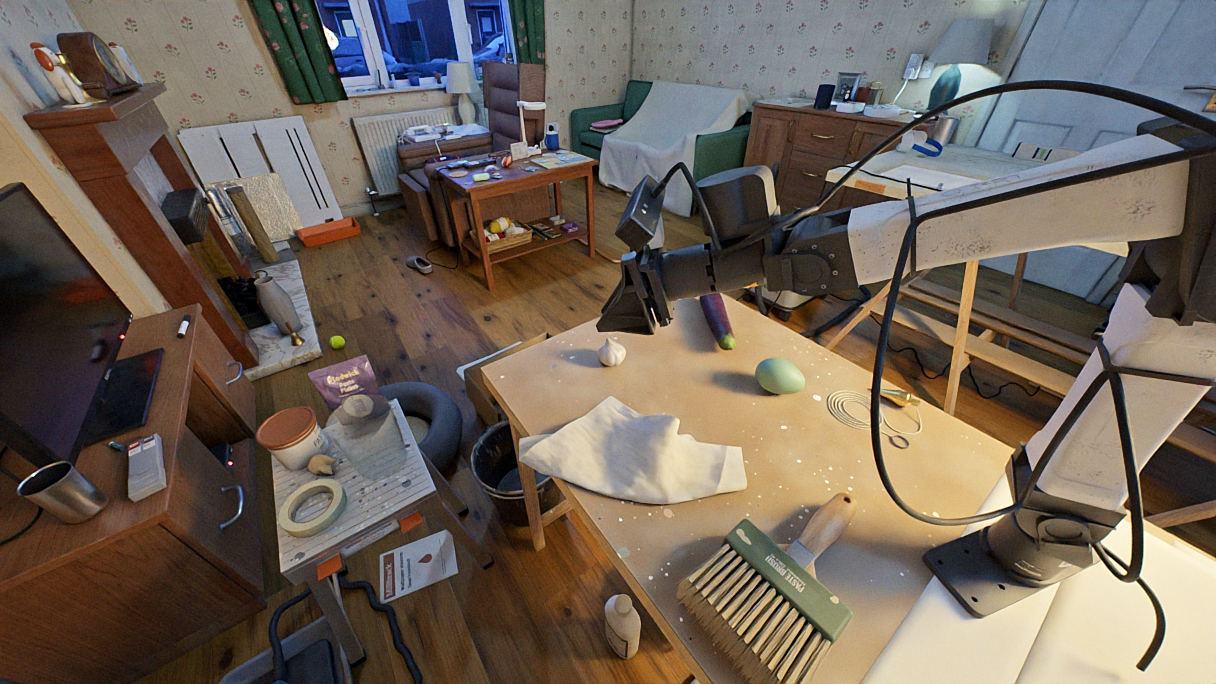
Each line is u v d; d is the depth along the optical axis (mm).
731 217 394
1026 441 1479
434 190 2457
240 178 2867
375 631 1053
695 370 740
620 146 3618
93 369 1008
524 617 1073
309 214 3164
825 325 2026
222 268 2203
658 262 446
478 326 2141
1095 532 370
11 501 839
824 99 2581
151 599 897
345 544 755
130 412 1024
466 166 2291
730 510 525
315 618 1078
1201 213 233
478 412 1608
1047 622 415
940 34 2302
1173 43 1711
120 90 1528
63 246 1093
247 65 2682
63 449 820
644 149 3373
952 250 322
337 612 863
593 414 659
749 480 559
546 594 1116
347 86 3158
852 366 738
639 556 482
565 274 2572
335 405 910
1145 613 417
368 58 3148
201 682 970
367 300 2376
